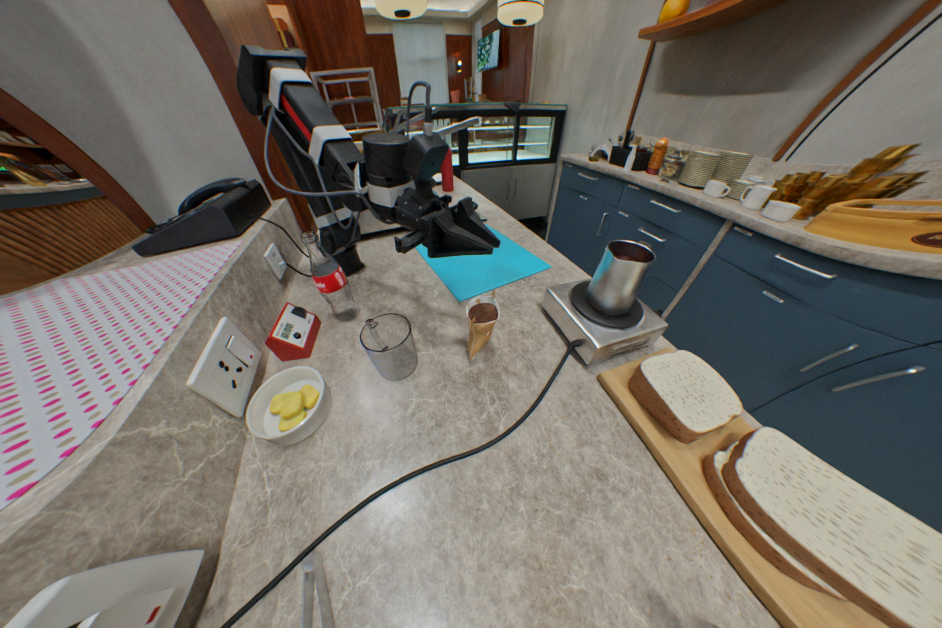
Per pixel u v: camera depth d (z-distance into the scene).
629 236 1.418
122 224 1.847
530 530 0.212
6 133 2.507
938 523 0.647
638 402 0.287
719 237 0.954
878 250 0.604
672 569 0.179
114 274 0.340
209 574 0.181
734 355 0.997
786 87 0.936
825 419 0.741
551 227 2.139
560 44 2.023
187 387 0.217
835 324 0.679
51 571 0.121
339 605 0.172
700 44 1.145
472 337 0.349
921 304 0.570
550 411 0.302
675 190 1.074
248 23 0.503
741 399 0.994
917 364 0.592
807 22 0.876
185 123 0.433
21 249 1.337
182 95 0.407
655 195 1.190
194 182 0.503
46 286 0.317
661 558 0.185
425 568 0.193
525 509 0.225
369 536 0.211
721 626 0.155
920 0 0.754
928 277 0.551
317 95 0.322
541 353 0.371
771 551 0.164
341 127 0.338
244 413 0.289
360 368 0.360
